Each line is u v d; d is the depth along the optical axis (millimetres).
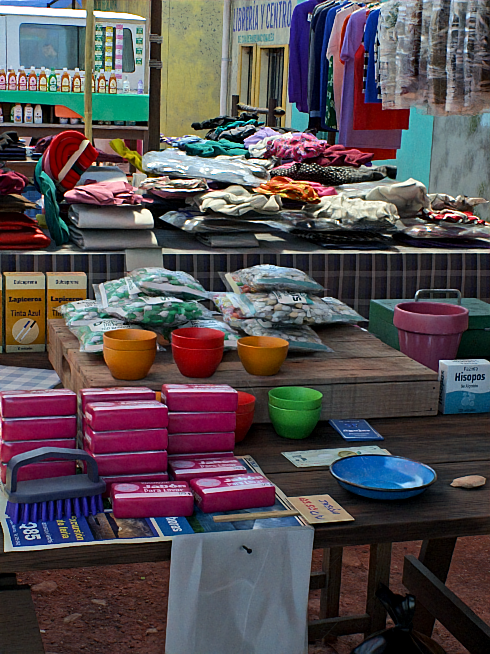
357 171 4557
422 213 3743
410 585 2595
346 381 1884
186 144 4931
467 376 1961
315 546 1443
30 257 3202
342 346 2095
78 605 2767
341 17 5456
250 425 1761
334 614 2626
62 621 2676
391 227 3598
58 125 9901
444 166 7269
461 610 2361
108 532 1398
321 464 1677
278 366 1863
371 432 1829
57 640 2587
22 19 12144
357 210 3566
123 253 3284
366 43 5116
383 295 3513
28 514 1412
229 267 3367
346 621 2386
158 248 2359
